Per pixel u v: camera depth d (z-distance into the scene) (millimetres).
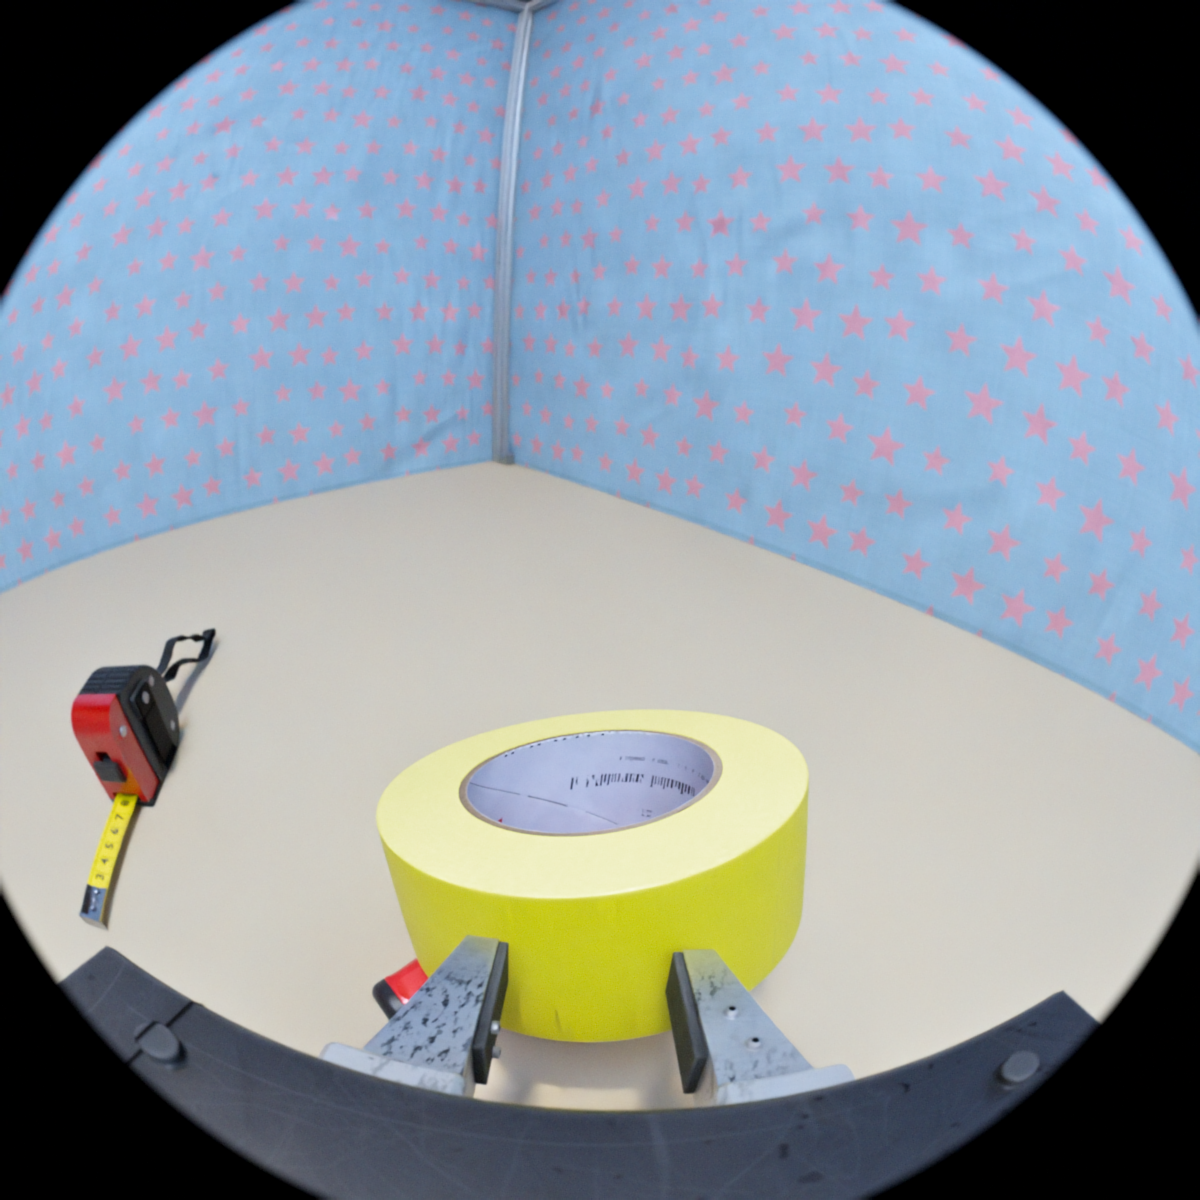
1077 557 303
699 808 124
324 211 499
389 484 704
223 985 121
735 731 177
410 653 333
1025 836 194
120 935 117
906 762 255
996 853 189
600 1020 94
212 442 532
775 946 111
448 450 784
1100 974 98
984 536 366
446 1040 59
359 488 685
